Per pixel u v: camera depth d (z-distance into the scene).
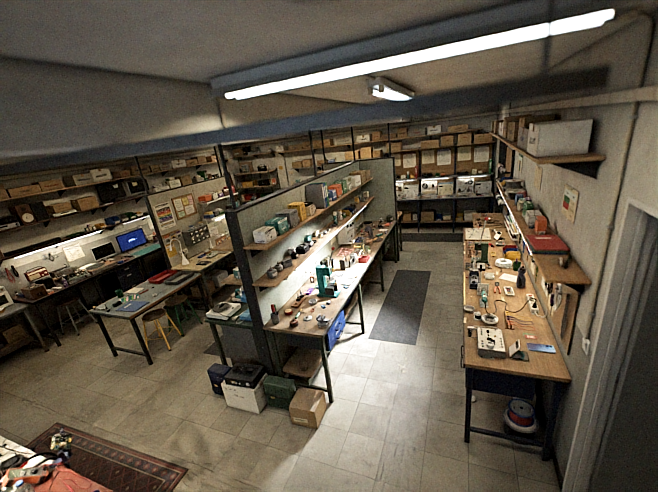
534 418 2.497
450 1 0.853
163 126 1.270
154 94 1.229
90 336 4.876
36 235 4.948
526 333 2.447
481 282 3.279
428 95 0.676
